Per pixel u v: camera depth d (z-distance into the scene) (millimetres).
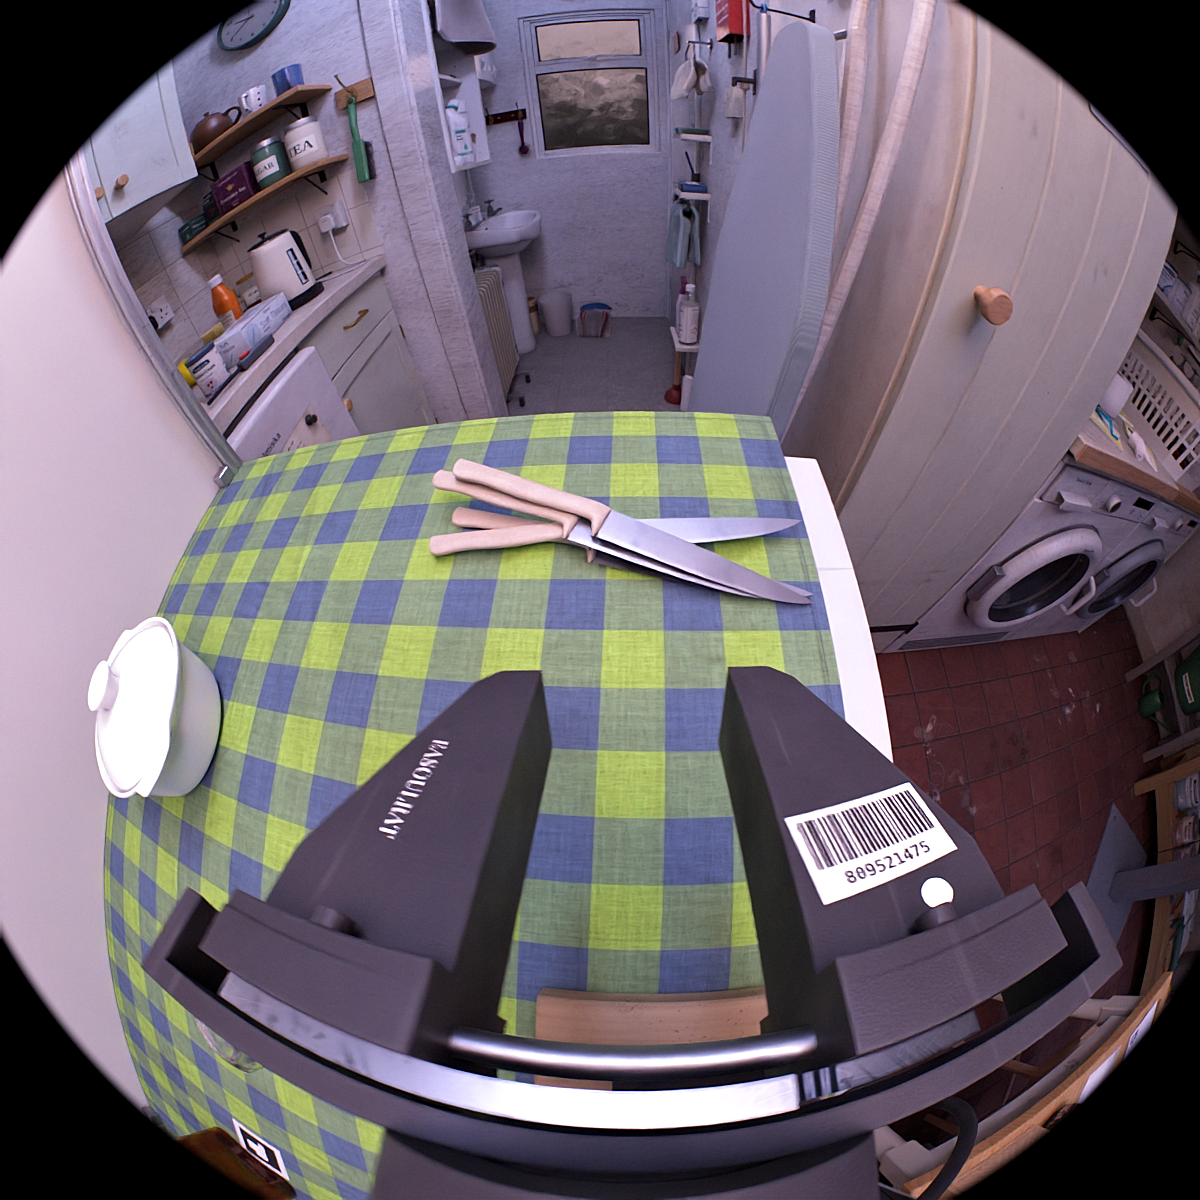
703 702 224
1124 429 401
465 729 82
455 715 86
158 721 160
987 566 706
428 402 1382
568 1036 127
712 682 229
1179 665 611
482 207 1608
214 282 524
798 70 147
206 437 316
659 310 2230
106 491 202
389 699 233
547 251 1886
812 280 280
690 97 790
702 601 255
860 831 53
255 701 233
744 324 438
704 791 200
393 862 52
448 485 276
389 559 285
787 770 67
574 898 177
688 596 257
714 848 185
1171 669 647
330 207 679
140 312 171
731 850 184
